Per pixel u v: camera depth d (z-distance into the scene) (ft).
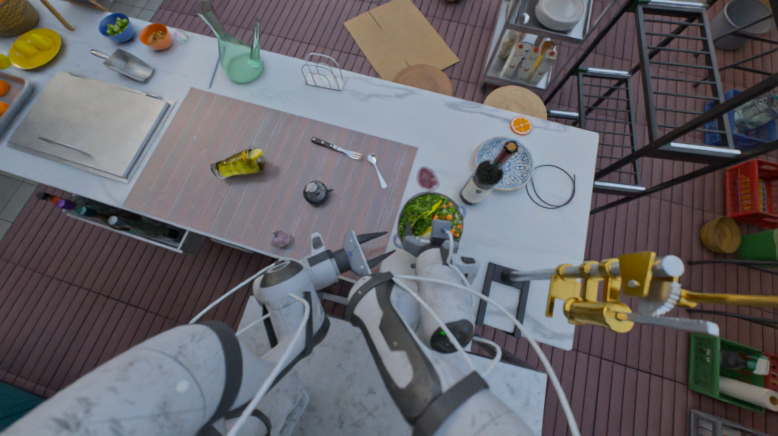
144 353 0.752
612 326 1.147
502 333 5.141
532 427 2.341
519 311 2.352
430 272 1.460
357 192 2.674
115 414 0.605
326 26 7.124
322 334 1.590
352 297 1.324
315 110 2.931
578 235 2.550
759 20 5.705
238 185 2.708
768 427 4.701
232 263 5.537
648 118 3.195
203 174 2.743
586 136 2.814
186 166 2.768
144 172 2.756
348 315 1.336
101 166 2.727
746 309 5.198
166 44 3.083
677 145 3.018
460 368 2.465
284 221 2.607
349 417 2.376
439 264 1.477
